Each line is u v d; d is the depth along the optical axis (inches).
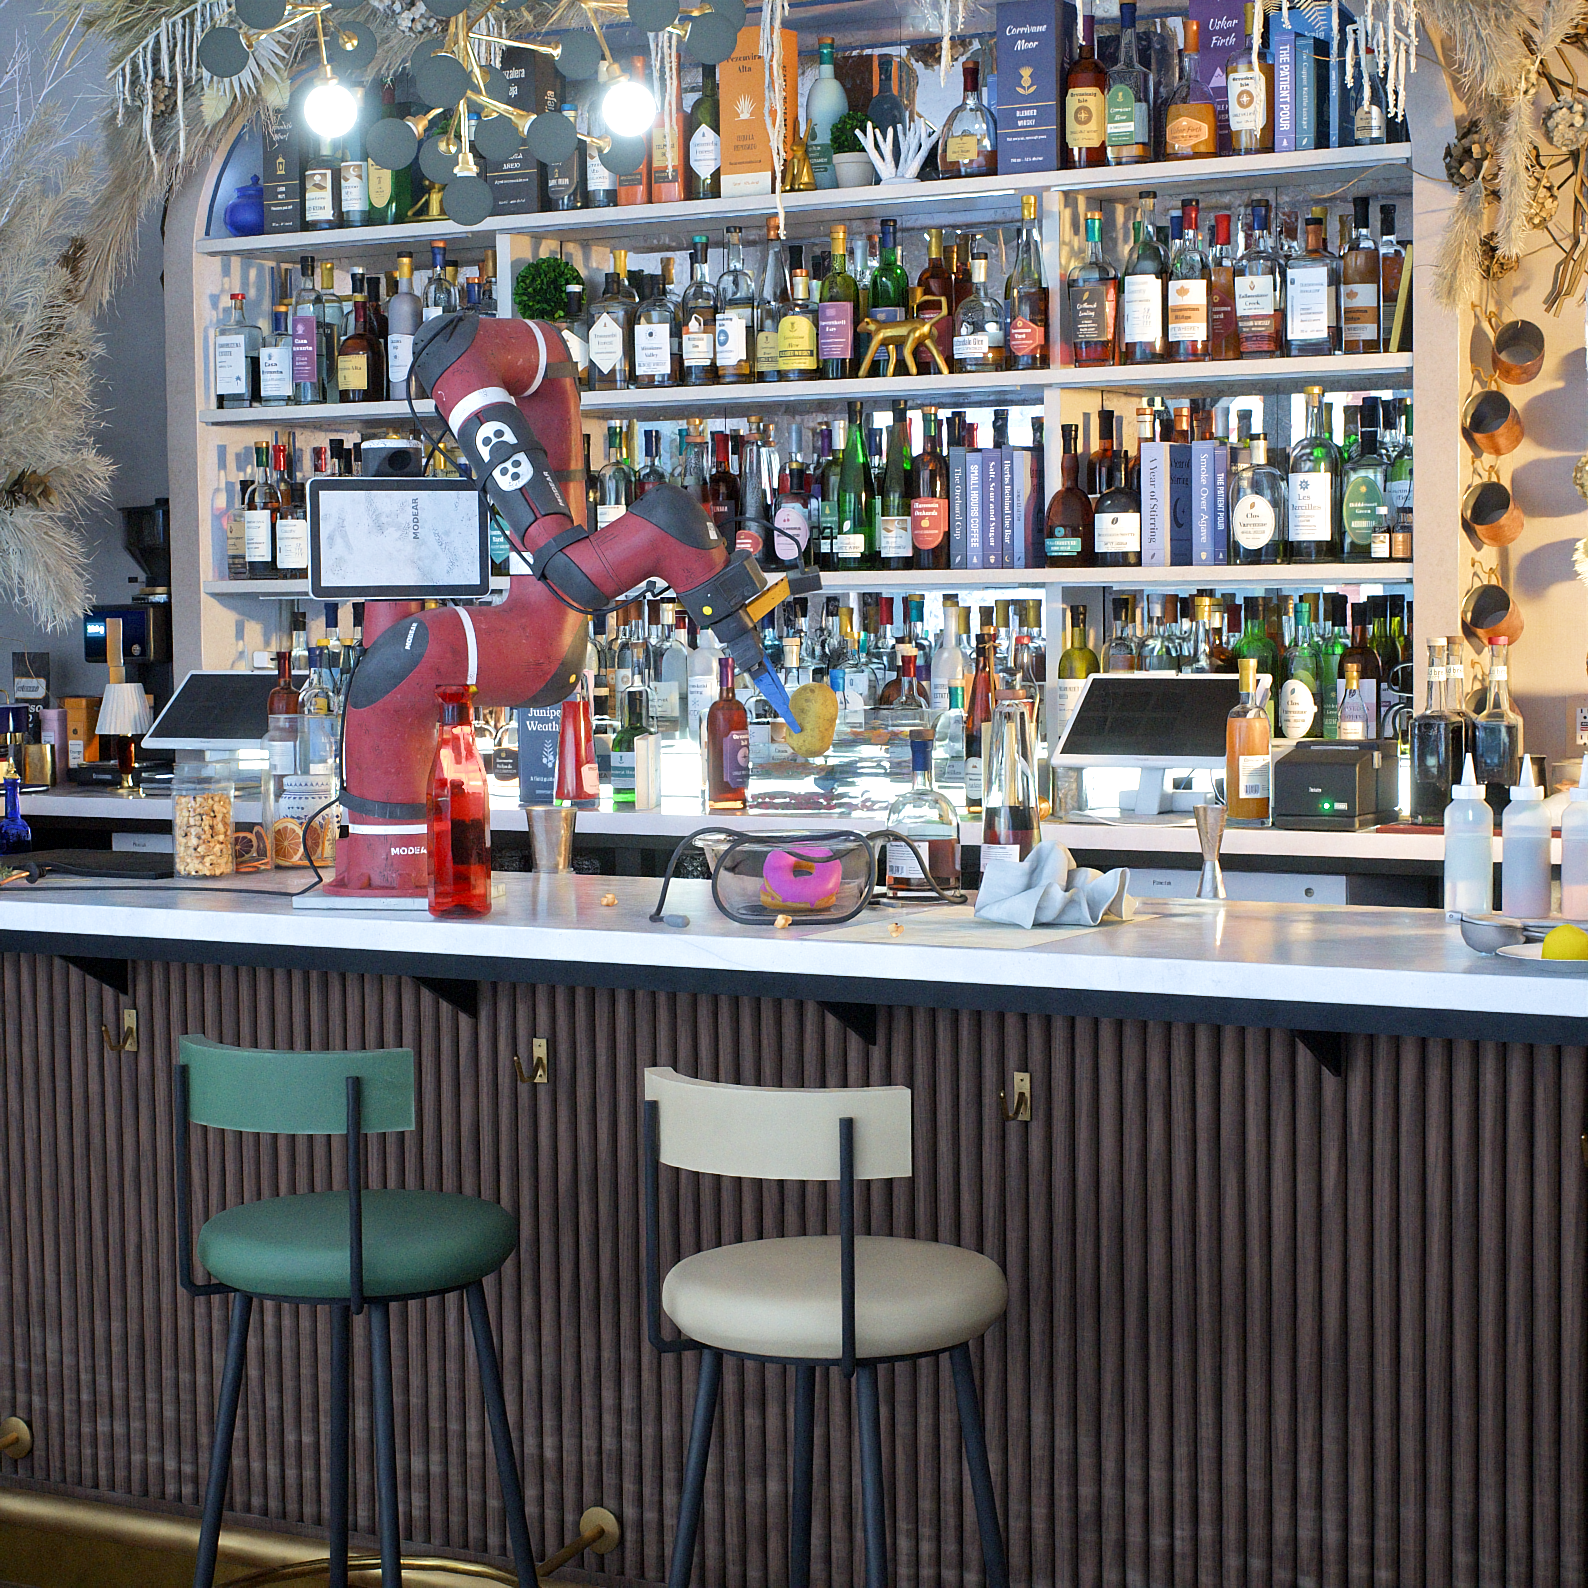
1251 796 220.54
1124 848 223.92
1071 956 147.95
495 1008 176.37
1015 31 242.21
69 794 274.92
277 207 277.69
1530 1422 148.99
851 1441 166.75
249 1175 185.08
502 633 172.69
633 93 223.39
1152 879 225.49
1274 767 218.80
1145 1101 157.67
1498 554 234.63
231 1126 147.38
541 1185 175.10
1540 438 235.86
